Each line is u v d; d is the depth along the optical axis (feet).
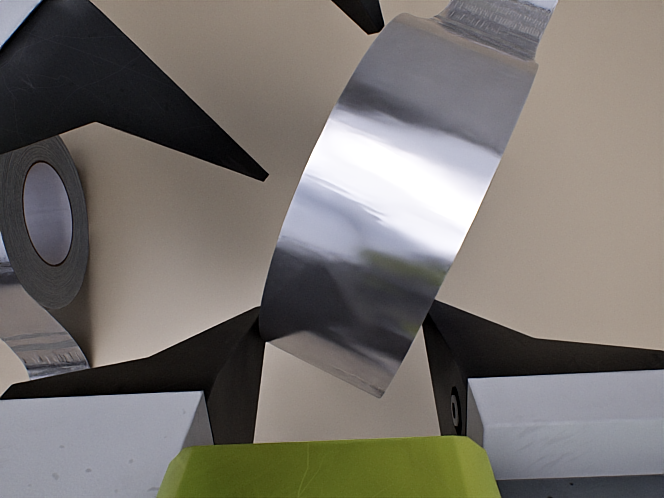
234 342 0.388
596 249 1.056
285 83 1.099
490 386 0.282
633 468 0.264
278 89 1.097
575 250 1.055
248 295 1.035
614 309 1.039
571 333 1.031
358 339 0.387
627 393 0.269
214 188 1.065
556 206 1.067
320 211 0.358
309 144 1.080
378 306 0.366
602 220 1.064
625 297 1.042
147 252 1.045
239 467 0.189
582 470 0.265
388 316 0.367
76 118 0.367
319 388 1.010
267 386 1.010
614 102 1.101
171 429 0.270
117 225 1.052
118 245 1.046
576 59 1.114
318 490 0.178
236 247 1.048
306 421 1.001
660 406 0.259
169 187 1.064
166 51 1.106
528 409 0.264
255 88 1.097
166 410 0.284
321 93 1.097
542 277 1.046
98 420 0.281
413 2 1.129
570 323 1.034
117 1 1.121
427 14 1.125
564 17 1.128
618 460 0.262
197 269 1.041
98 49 0.360
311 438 0.997
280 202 1.062
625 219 1.065
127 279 1.036
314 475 0.184
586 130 1.091
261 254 1.047
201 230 1.052
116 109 0.381
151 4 1.121
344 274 0.365
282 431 0.998
